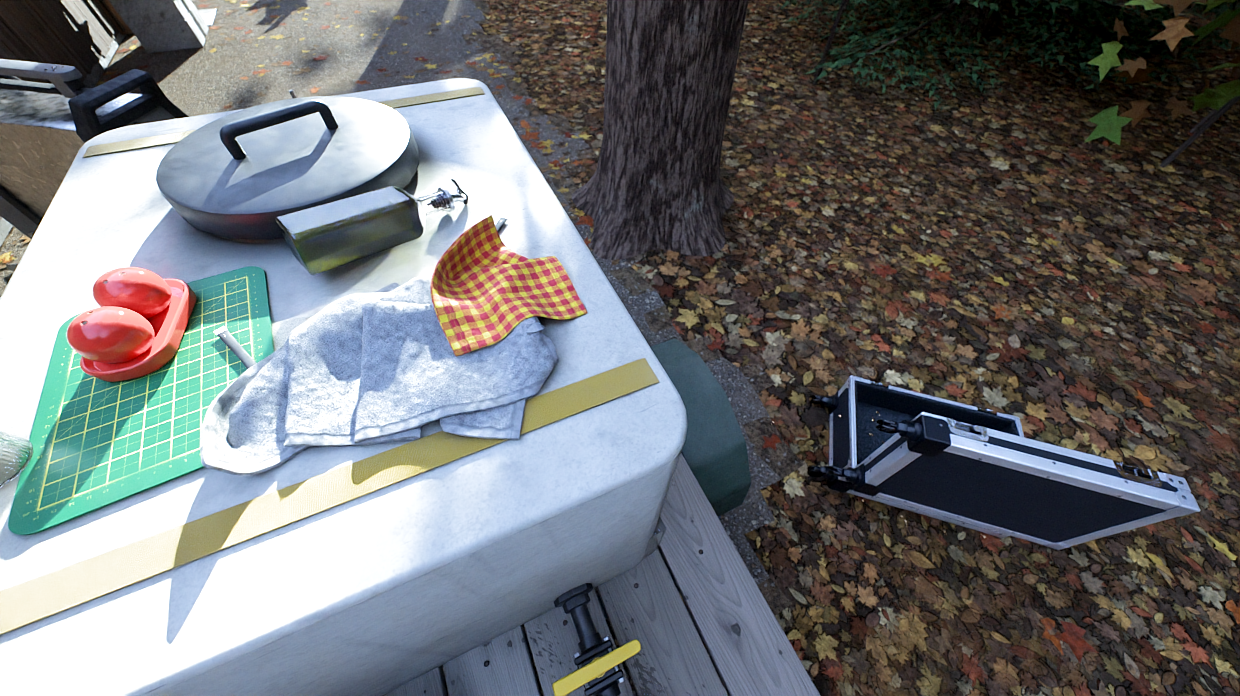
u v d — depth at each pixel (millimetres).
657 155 1911
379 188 656
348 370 488
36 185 1433
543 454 445
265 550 383
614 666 655
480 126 853
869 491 1261
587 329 547
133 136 795
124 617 351
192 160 648
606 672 679
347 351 493
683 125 1812
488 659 770
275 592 364
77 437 438
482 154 791
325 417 450
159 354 481
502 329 517
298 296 567
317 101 677
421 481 424
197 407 462
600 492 427
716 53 1644
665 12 1512
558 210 695
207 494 411
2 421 450
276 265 601
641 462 442
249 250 618
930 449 1025
